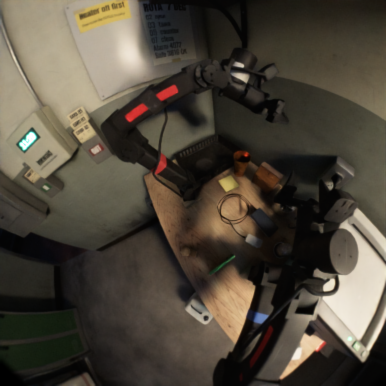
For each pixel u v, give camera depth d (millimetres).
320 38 97
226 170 616
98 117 368
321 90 180
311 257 93
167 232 433
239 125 575
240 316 193
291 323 54
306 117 263
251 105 235
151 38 270
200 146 787
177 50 353
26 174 197
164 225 455
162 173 337
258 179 482
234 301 233
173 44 326
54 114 228
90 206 579
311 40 118
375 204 118
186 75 171
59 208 423
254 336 65
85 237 683
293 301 74
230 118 605
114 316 454
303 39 131
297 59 183
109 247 975
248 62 166
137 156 250
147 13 188
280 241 340
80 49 161
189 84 185
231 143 676
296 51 169
